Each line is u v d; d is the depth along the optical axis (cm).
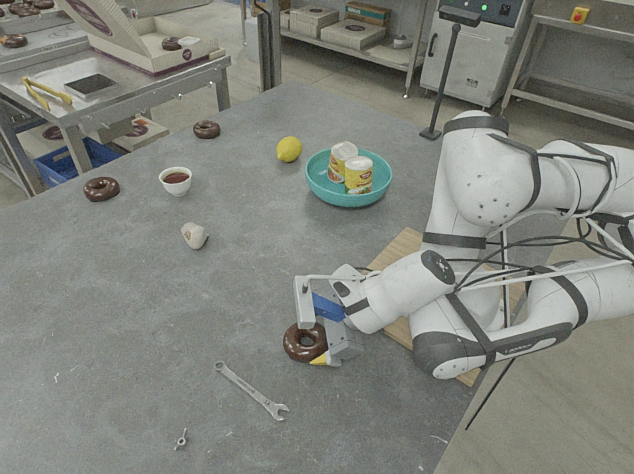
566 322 67.1
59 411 72.9
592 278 68.9
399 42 361.5
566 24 270.3
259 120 152.3
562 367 169.3
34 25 176.5
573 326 69.5
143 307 89.7
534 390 161.6
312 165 123.1
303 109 159.9
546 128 318.8
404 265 67.7
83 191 115.1
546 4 273.0
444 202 77.0
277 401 75.5
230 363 80.7
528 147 62.8
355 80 372.8
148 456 68.0
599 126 324.1
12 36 164.8
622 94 320.7
